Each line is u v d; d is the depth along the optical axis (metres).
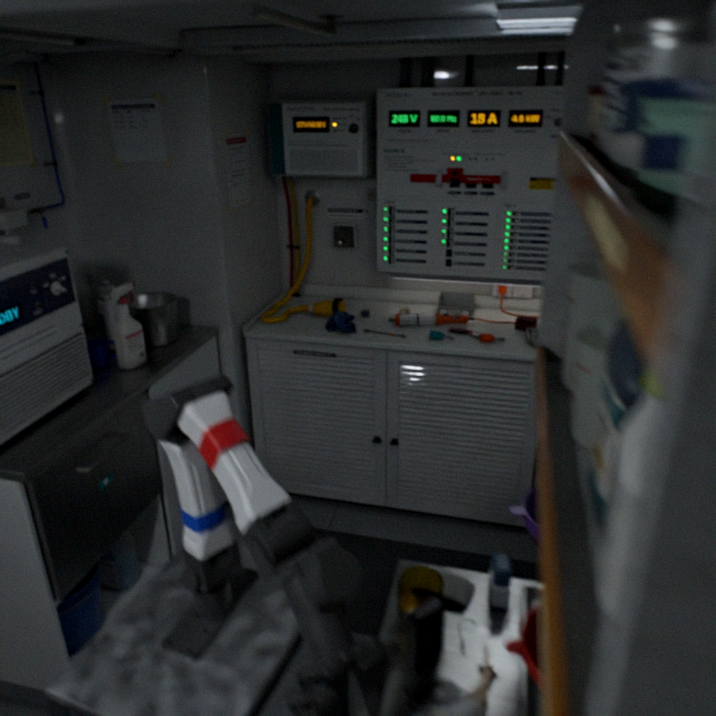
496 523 2.759
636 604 0.212
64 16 1.265
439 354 2.449
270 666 0.946
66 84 2.339
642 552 0.203
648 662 0.220
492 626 1.045
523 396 2.439
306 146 2.613
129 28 1.474
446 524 2.769
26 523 1.646
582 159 0.499
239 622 1.026
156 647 0.981
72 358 1.903
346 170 2.611
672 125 0.373
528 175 2.488
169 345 2.372
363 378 2.577
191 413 0.826
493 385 2.445
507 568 1.053
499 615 1.067
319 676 0.756
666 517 0.197
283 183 2.832
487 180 2.521
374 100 2.647
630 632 0.217
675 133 0.373
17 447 1.693
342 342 2.519
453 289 2.888
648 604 0.210
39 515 1.654
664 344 0.191
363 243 2.911
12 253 1.776
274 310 2.805
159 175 2.386
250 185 2.635
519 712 0.900
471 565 2.524
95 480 1.871
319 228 2.936
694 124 0.362
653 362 0.199
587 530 0.584
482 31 1.499
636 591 0.210
